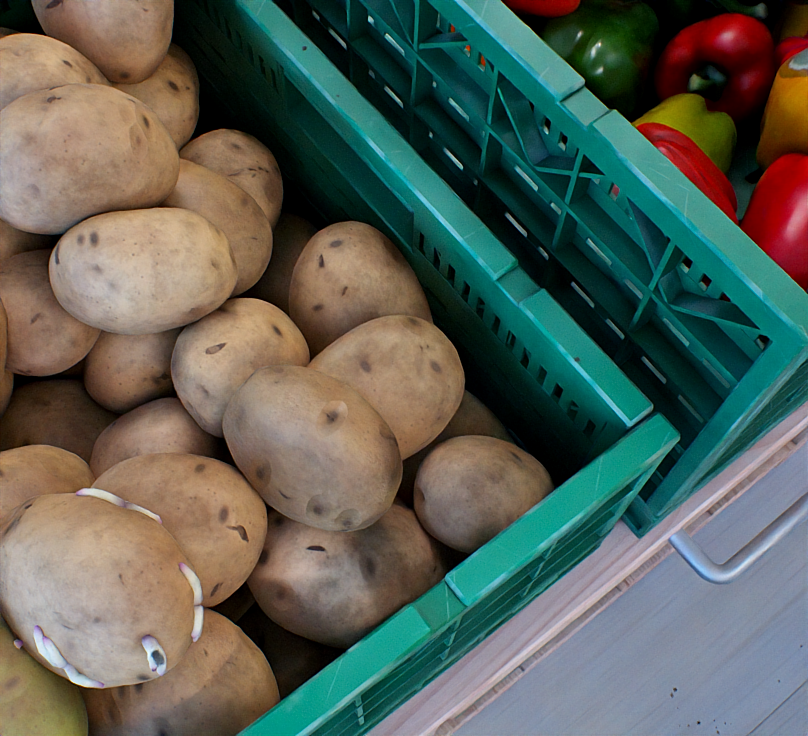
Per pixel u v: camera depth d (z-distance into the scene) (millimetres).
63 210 414
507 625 544
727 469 580
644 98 668
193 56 597
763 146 567
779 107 539
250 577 428
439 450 446
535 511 387
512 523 386
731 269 346
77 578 342
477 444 444
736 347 390
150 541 352
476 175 465
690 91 615
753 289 342
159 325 430
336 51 539
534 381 456
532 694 1012
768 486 1100
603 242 408
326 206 555
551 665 1024
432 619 373
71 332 448
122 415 490
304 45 474
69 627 343
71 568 343
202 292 422
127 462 411
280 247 564
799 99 523
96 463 446
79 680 351
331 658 472
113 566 342
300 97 519
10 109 408
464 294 471
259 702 392
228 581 405
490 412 502
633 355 464
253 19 482
